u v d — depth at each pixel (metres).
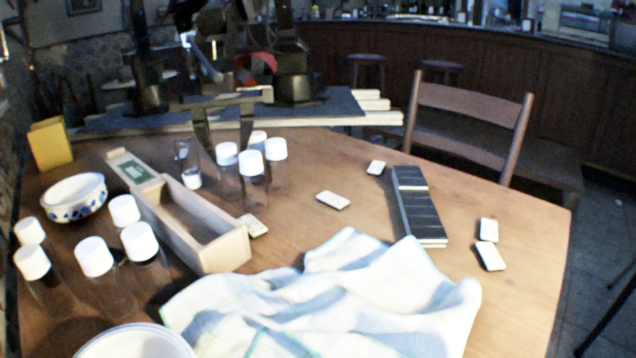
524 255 0.345
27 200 0.467
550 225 0.396
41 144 0.563
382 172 0.559
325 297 0.287
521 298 0.284
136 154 0.658
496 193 0.485
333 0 5.737
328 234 0.402
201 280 0.293
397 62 2.983
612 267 1.179
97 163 0.619
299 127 0.790
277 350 0.248
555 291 0.285
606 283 1.096
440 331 0.218
